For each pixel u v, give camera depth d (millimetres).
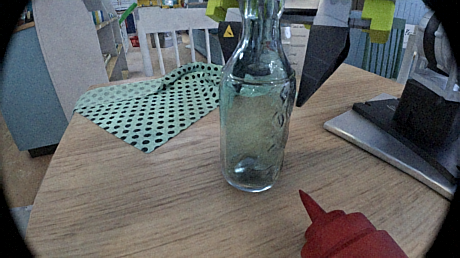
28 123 1202
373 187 191
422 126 226
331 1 140
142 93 387
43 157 1330
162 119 305
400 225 153
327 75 152
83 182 198
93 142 257
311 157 232
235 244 148
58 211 166
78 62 1163
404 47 1551
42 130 1263
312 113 323
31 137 1250
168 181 202
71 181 198
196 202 181
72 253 135
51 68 1114
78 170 212
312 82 150
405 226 152
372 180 199
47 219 157
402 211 165
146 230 157
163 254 141
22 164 1253
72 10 1020
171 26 752
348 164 221
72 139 262
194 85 410
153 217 167
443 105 195
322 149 245
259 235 154
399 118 258
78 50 1132
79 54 1145
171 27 754
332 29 133
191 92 394
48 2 943
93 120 304
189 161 227
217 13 199
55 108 1237
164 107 340
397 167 211
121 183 199
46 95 1178
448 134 204
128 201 180
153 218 166
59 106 1242
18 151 1374
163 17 723
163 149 246
